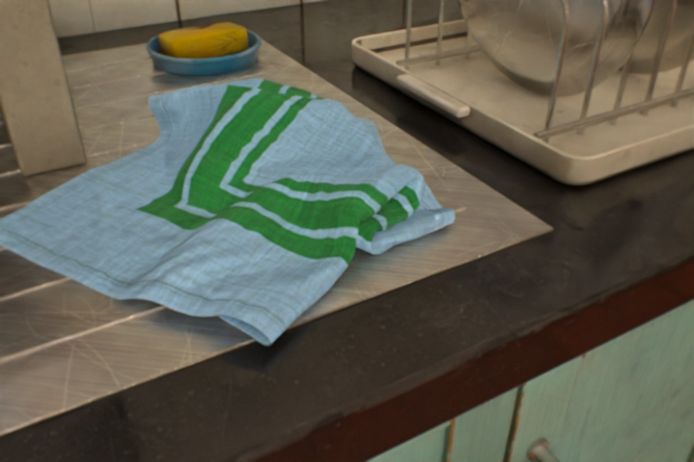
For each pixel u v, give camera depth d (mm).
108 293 314
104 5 672
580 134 464
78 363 276
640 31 422
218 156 390
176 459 238
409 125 487
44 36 379
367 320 303
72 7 658
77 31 671
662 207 389
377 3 785
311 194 360
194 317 301
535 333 302
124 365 275
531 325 301
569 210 385
